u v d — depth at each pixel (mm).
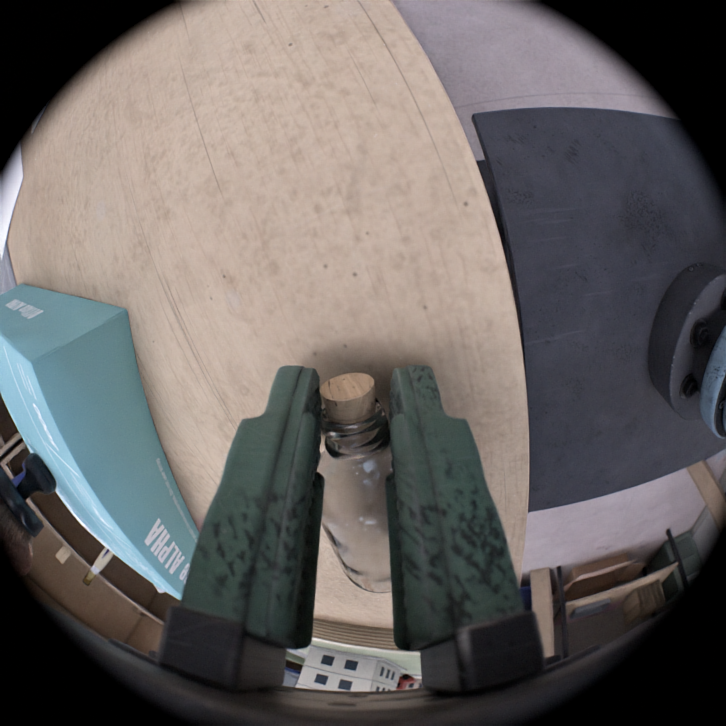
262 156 79
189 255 101
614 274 190
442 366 97
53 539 754
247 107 71
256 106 71
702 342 136
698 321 137
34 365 72
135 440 142
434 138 67
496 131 170
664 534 1062
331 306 97
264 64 63
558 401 256
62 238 116
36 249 129
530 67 468
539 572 1366
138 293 116
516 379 93
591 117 136
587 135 146
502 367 92
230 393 127
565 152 160
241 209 89
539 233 198
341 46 57
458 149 67
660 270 171
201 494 182
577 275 203
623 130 129
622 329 207
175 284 109
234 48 59
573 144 155
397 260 86
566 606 1100
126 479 134
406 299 91
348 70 61
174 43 57
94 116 76
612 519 1092
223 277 102
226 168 83
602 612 1135
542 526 1204
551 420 266
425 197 76
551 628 983
